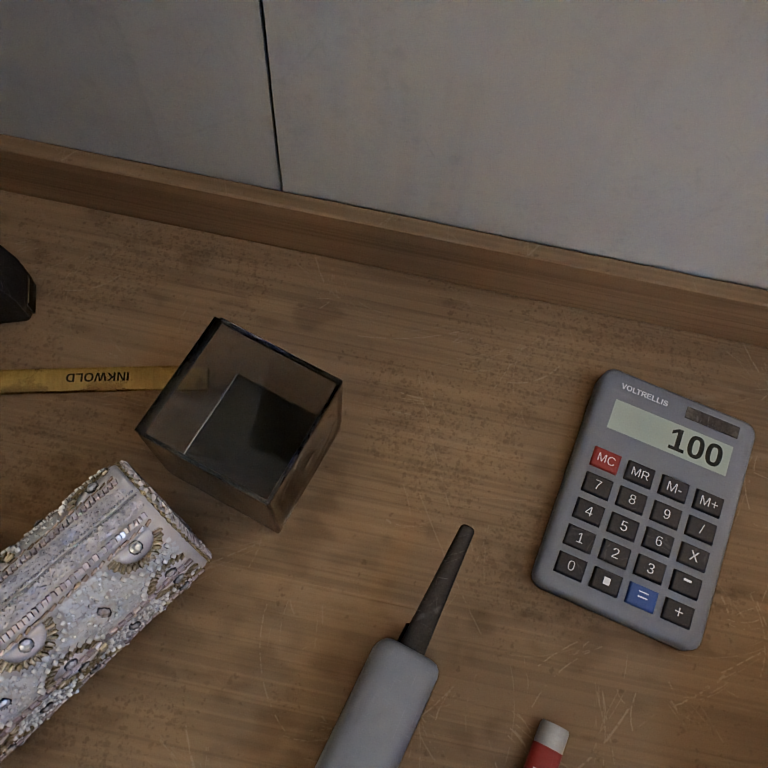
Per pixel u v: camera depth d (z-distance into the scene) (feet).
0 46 1.280
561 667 1.333
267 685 1.291
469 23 1.046
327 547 1.389
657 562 1.362
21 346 1.506
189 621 1.324
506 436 1.496
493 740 1.280
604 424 1.457
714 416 1.471
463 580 1.381
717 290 1.468
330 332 1.562
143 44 1.208
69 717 1.253
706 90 1.070
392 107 1.227
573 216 1.394
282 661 1.308
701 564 1.364
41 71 1.318
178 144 1.432
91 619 1.041
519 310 1.610
